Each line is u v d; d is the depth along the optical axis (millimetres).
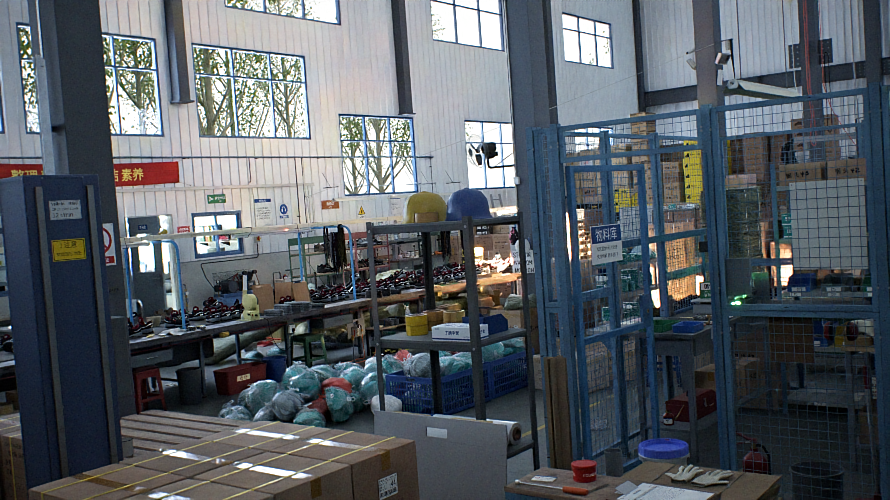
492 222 4233
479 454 3967
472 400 8361
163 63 15406
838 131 21894
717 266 4953
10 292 3876
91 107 6460
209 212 16095
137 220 14580
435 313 4623
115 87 14733
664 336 6221
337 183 18598
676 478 3771
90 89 6457
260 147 17025
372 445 3437
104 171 6527
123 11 14833
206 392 9769
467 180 22098
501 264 14728
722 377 4988
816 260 4663
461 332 4190
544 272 5643
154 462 3418
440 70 21363
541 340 5686
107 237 6528
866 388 4587
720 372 4993
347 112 18880
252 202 16842
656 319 6591
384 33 19850
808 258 4687
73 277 3894
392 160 19993
